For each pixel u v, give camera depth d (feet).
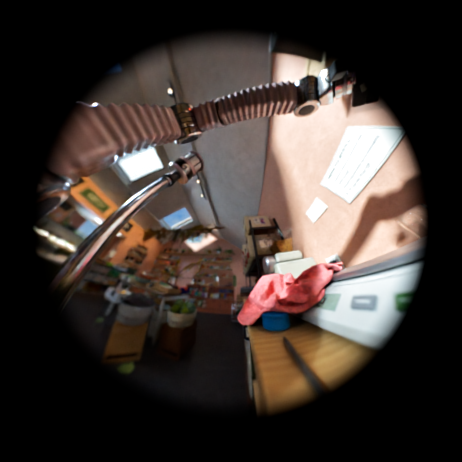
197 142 4.944
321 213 1.263
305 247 1.757
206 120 0.562
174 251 14.235
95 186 4.834
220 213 10.245
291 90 0.292
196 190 9.999
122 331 1.097
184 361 1.356
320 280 0.364
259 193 5.250
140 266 10.157
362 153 0.432
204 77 1.709
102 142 0.171
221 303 7.654
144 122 0.293
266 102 0.400
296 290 0.514
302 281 0.454
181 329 2.111
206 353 1.887
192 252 14.622
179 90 2.389
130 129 0.253
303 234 1.836
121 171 6.282
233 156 4.444
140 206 0.698
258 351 0.199
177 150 6.703
